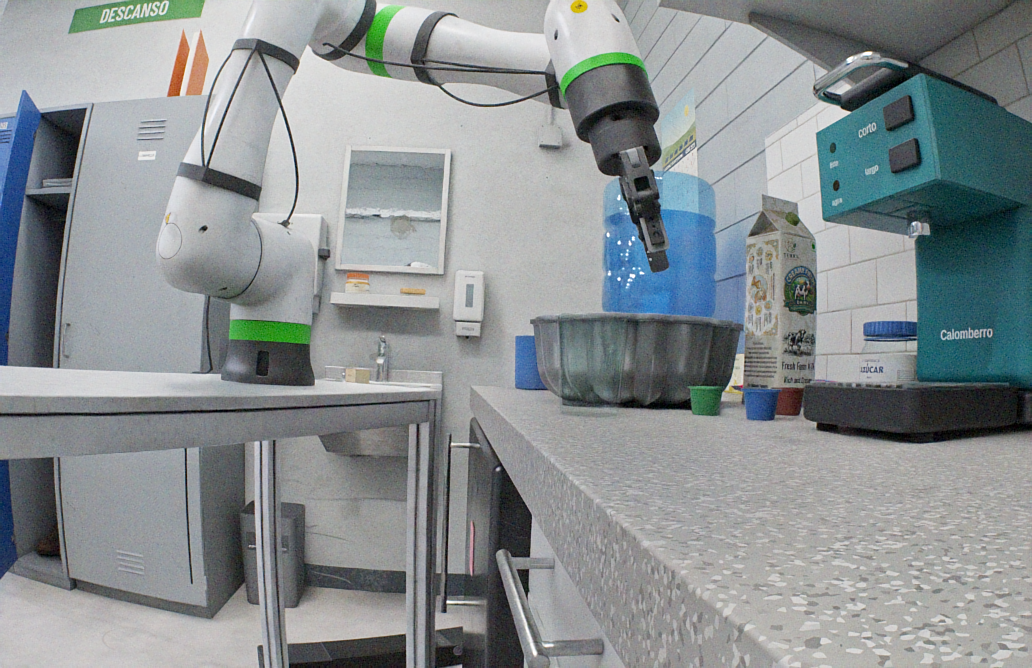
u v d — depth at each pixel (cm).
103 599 175.2
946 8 58.1
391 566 234.4
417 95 248.2
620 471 25.9
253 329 90.5
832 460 27.8
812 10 67.3
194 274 76.0
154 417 53.7
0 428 37.5
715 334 67.4
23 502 182.5
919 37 66.9
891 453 29.0
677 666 11.7
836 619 9.0
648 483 23.1
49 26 232.6
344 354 238.5
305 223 226.3
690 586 11.8
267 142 80.8
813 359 72.2
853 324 94.5
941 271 43.9
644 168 60.7
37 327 199.0
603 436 39.3
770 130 126.7
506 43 84.6
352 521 234.3
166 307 184.4
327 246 240.6
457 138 248.6
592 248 250.9
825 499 19.0
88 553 174.8
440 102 248.9
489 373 243.5
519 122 251.6
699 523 16.7
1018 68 53.4
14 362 182.6
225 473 207.3
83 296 181.2
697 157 170.6
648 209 61.4
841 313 98.3
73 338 179.8
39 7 232.3
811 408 43.2
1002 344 36.4
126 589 175.5
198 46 201.6
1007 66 55.3
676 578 12.6
